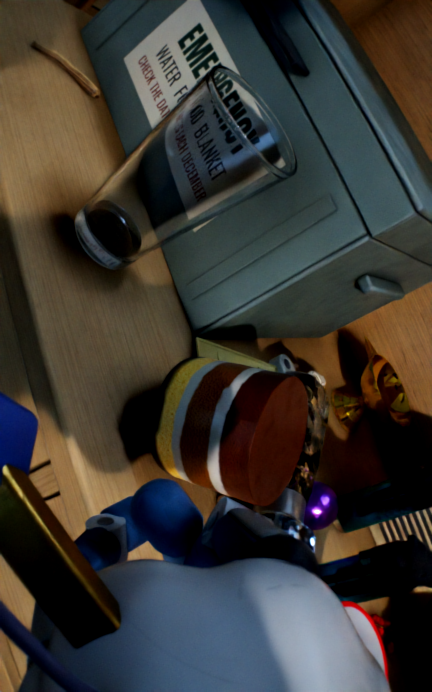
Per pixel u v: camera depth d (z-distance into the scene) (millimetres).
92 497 333
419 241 442
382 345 713
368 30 710
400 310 698
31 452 106
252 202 446
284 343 614
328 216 409
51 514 103
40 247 386
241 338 547
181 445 346
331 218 408
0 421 97
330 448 596
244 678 95
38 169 418
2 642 418
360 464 638
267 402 328
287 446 368
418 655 563
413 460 688
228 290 463
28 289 364
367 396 606
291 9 416
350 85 393
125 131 523
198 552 183
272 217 437
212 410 337
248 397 333
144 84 507
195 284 478
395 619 555
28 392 385
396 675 511
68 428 342
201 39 468
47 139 442
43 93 463
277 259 436
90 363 378
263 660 99
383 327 712
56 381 350
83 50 550
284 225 427
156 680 93
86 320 392
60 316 374
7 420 99
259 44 435
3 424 98
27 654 81
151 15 501
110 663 97
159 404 356
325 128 407
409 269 521
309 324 595
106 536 206
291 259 429
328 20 485
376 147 385
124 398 389
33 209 396
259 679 95
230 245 460
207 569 120
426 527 548
